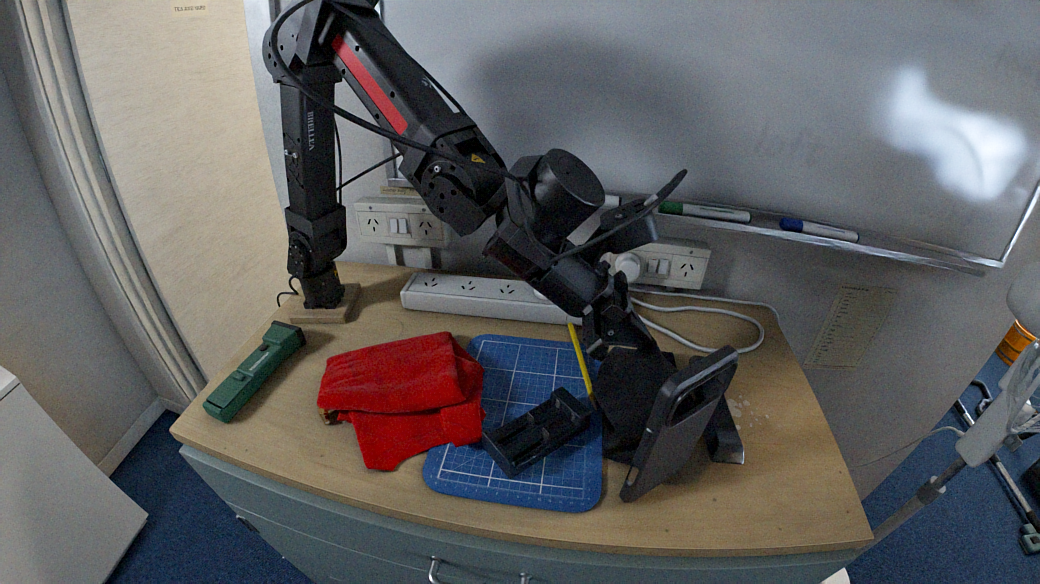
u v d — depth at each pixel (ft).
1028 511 2.619
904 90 1.267
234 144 4.156
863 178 1.554
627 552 1.028
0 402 1.570
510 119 1.735
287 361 1.587
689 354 1.692
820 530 0.967
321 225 1.555
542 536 1.035
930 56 1.140
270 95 1.772
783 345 1.737
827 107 1.422
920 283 1.807
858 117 1.405
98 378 3.325
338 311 1.833
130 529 2.660
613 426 1.249
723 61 1.428
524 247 1.091
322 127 1.338
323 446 1.249
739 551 0.973
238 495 1.314
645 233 1.062
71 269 2.924
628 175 1.800
